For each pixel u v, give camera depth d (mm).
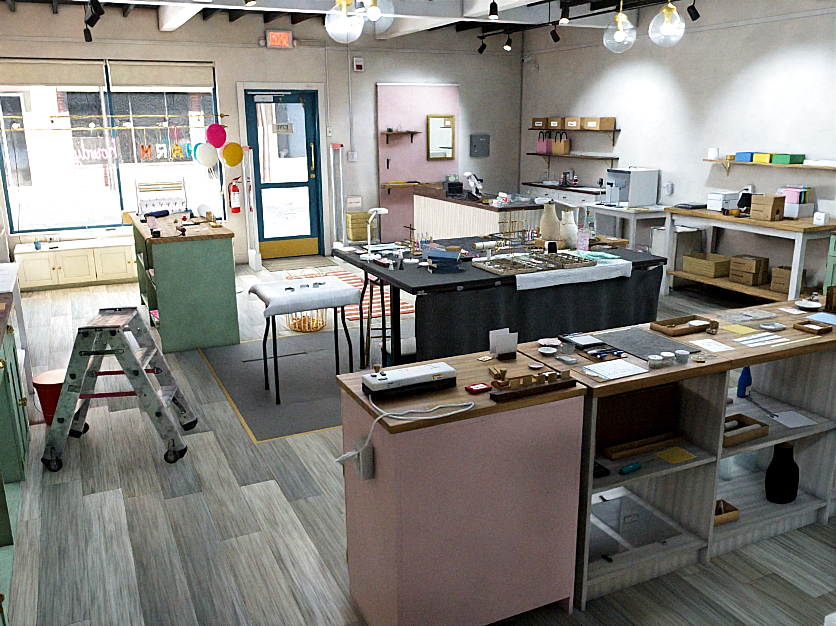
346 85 9410
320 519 3394
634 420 2940
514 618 2714
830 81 6317
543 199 5468
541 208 7424
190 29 8475
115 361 5634
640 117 8434
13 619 2733
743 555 3088
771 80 6836
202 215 6633
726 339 3020
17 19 7737
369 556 2574
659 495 3206
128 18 8178
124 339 3788
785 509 3213
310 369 5417
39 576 2989
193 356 5736
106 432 4358
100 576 2985
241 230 9263
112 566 3051
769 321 3276
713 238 7602
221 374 5328
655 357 2688
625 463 2824
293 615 2741
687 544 2959
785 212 6597
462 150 10336
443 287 4085
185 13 7002
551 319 4480
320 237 9780
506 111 10493
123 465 3941
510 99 10476
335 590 2884
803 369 3303
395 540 2316
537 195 9906
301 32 9017
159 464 3948
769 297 6342
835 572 2968
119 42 8189
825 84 6361
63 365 5553
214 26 8577
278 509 3484
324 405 4737
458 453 2337
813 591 2851
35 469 3905
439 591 2435
